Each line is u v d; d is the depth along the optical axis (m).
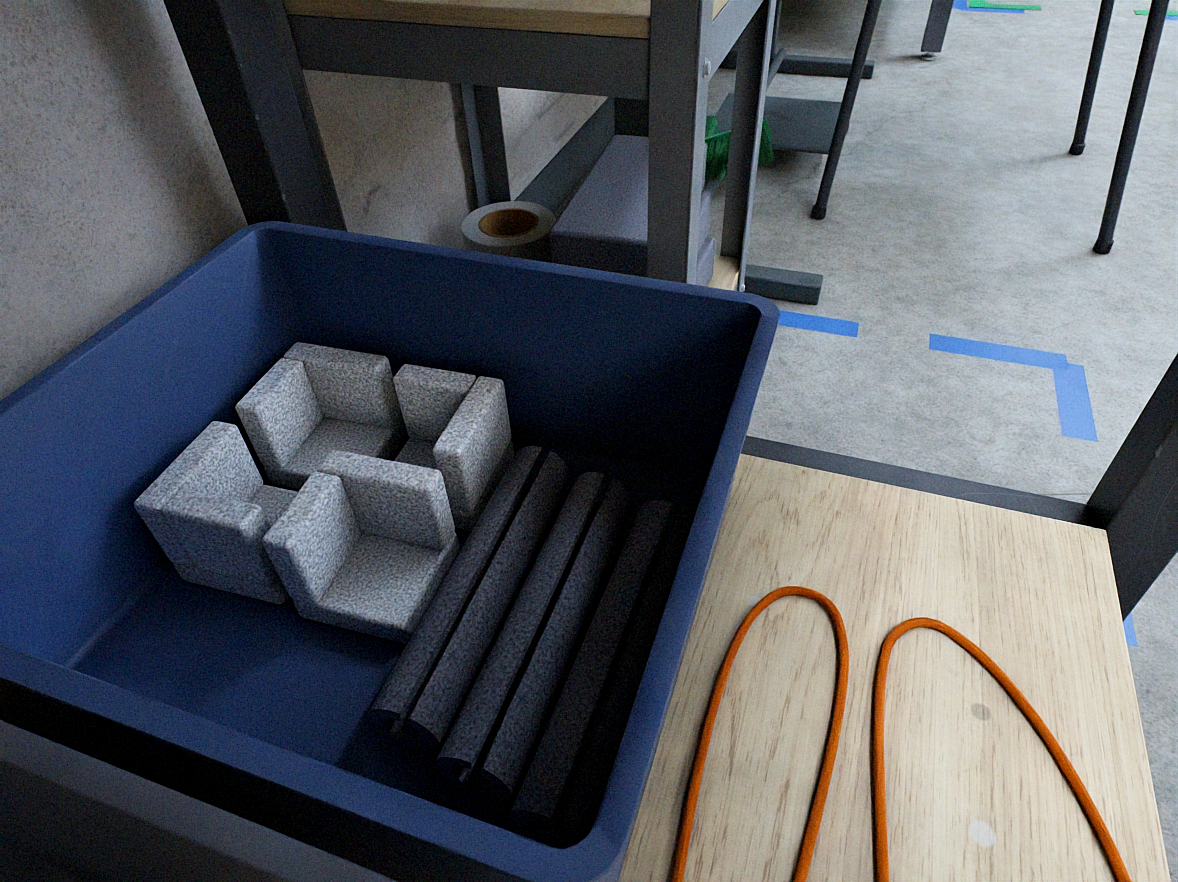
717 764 0.442
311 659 0.498
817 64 1.933
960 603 0.517
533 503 0.538
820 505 0.585
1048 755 0.440
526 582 0.493
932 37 1.967
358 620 0.497
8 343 0.532
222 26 0.532
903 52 2.060
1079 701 0.463
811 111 1.580
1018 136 1.628
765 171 1.547
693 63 0.559
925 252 1.292
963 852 0.404
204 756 0.285
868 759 0.441
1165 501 0.529
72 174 0.551
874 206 1.420
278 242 0.596
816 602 0.521
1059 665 0.481
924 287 1.213
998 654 0.488
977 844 0.407
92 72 0.550
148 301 0.517
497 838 0.258
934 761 0.439
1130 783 0.427
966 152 1.579
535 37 0.589
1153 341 1.090
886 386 1.037
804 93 1.862
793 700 0.470
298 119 0.615
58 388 0.462
